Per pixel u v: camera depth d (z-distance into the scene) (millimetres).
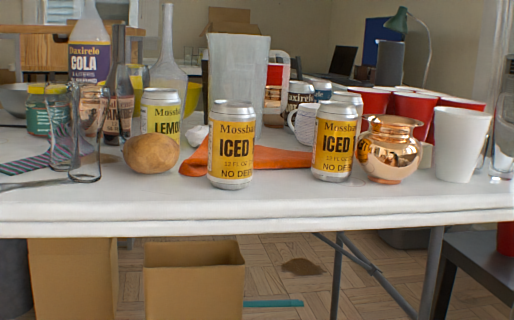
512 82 1754
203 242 1406
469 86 2203
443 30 2406
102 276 1409
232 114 604
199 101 4000
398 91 1103
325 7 4021
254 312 1601
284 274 1888
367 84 2321
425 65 2592
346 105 708
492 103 2039
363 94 954
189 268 1238
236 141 613
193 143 860
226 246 1431
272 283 1810
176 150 655
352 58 2978
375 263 2028
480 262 1088
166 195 599
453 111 787
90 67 1088
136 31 1832
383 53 1268
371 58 2807
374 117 744
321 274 1905
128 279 1756
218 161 622
